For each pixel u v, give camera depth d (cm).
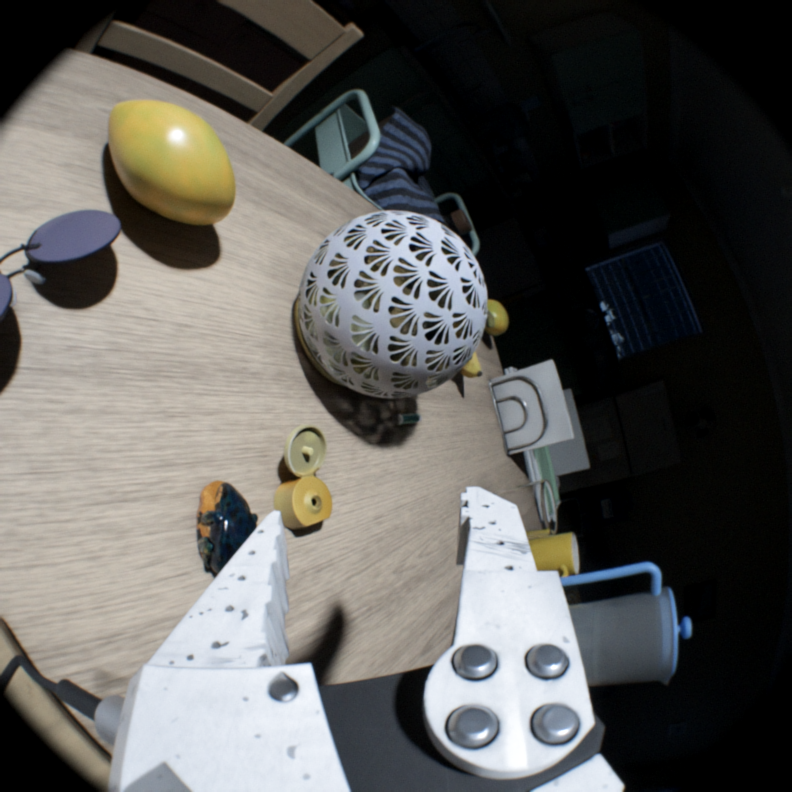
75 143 12.1
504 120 180.7
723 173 137.6
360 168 54.4
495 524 8.7
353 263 20.5
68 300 12.5
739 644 155.9
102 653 9.5
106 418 13.5
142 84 16.3
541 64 127.6
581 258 263.3
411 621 27.9
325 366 27.9
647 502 230.2
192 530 15.8
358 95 47.7
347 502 26.2
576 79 120.2
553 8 89.1
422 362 22.6
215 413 19.1
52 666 7.2
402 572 29.0
